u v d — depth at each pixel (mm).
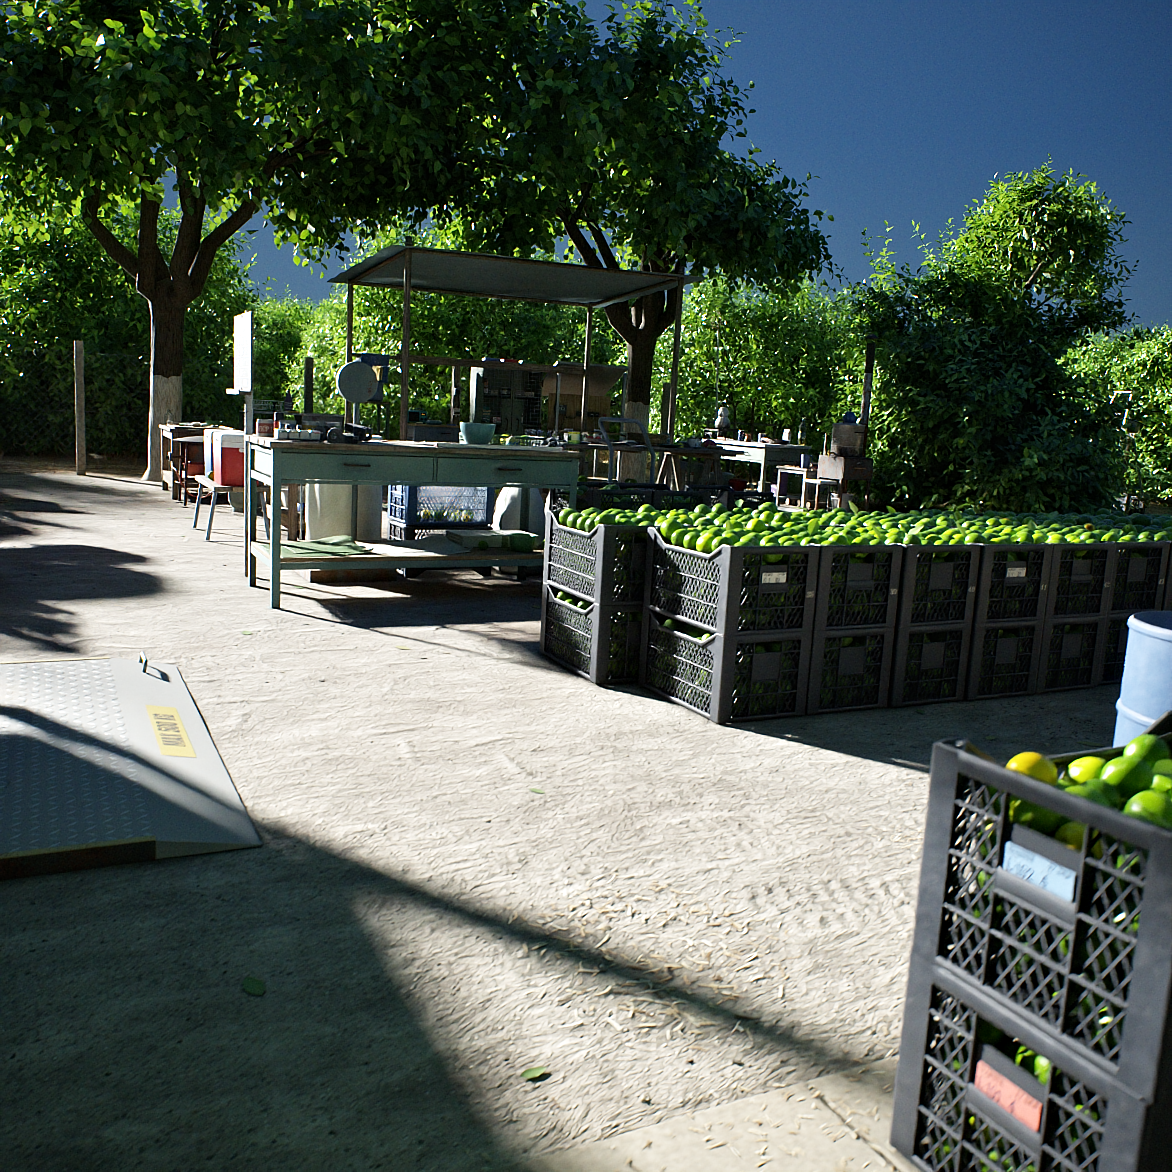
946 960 1394
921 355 11806
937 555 3866
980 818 1342
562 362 13145
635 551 3930
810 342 17496
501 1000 1814
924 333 11984
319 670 3947
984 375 12537
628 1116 1537
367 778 2859
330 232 12164
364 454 5656
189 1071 1580
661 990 1873
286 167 11570
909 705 3879
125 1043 1640
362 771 2905
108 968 1851
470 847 2436
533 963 1941
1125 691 2391
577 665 4101
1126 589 4357
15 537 6871
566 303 11929
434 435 12708
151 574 5777
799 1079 1645
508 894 2214
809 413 18395
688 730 3447
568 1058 1664
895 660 3815
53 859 2190
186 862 2284
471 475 5365
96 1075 1560
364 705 3545
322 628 4665
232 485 7105
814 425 19486
